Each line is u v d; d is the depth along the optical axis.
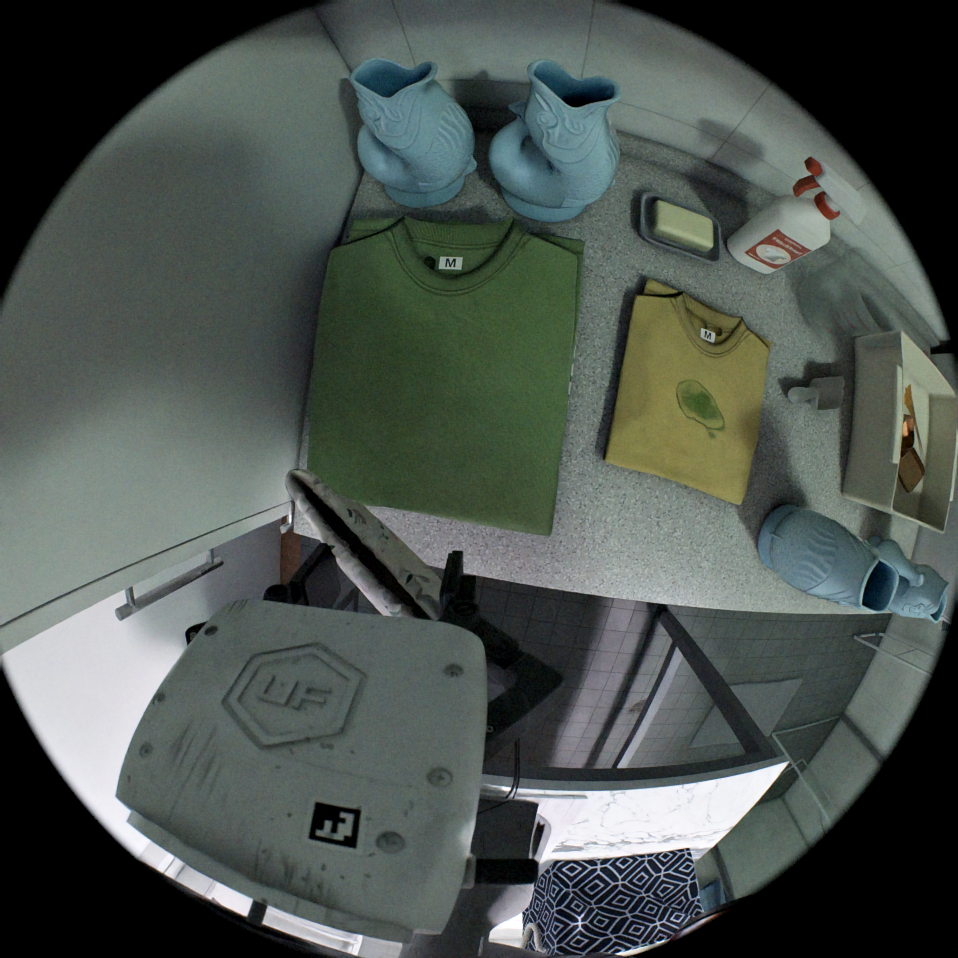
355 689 0.090
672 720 1.451
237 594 1.185
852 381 0.385
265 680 0.089
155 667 0.741
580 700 1.470
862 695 1.244
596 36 0.172
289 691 0.086
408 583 0.184
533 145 0.325
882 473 0.316
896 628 1.151
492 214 0.416
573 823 0.531
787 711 1.395
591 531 0.462
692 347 0.400
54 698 0.342
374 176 0.367
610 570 0.466
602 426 0.443
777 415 0.414
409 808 0.060
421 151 0.290
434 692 0.093
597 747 1.504
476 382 0.382
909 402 0.338
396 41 0.215
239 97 0.159
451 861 0.052
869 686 1.212
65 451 0.146
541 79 0.206
